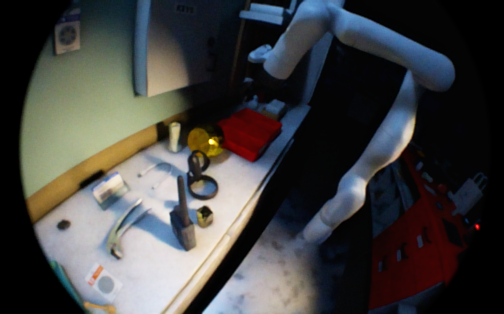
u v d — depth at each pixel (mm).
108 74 342
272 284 465
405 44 223
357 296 980
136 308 217
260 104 1255
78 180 371
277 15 636
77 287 182
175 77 494
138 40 352
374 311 675
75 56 233
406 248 758
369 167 443
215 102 954
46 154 240
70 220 293
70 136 300
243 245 1255
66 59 215
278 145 858
